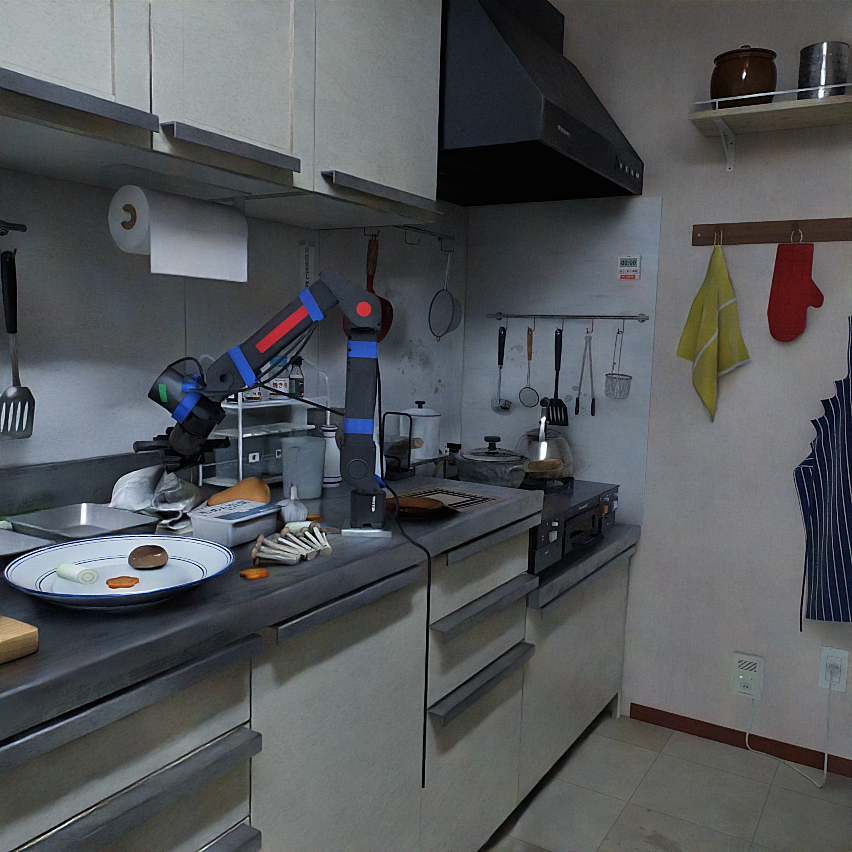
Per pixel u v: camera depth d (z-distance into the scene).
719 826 2.005
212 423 1.332
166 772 0.948
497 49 1.787
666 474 2.450
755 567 2.339
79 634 0.897
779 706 2.337
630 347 2.470
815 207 2.180
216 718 1.020
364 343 1.331
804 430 2.240
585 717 2.287
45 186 1.419
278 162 1.370
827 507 2.186
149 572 1.098
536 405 2.648
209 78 1.280
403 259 2.409
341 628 1.235
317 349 2.100
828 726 2.169
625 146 2.284
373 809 1.358
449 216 2.617
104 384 1.556
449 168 2.572
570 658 2.138
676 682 2.488
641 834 1.964
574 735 2.218
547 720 2.031
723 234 2.294
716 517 2.384
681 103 2.336
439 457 2.398
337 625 1.226
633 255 2.424
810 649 2.280
